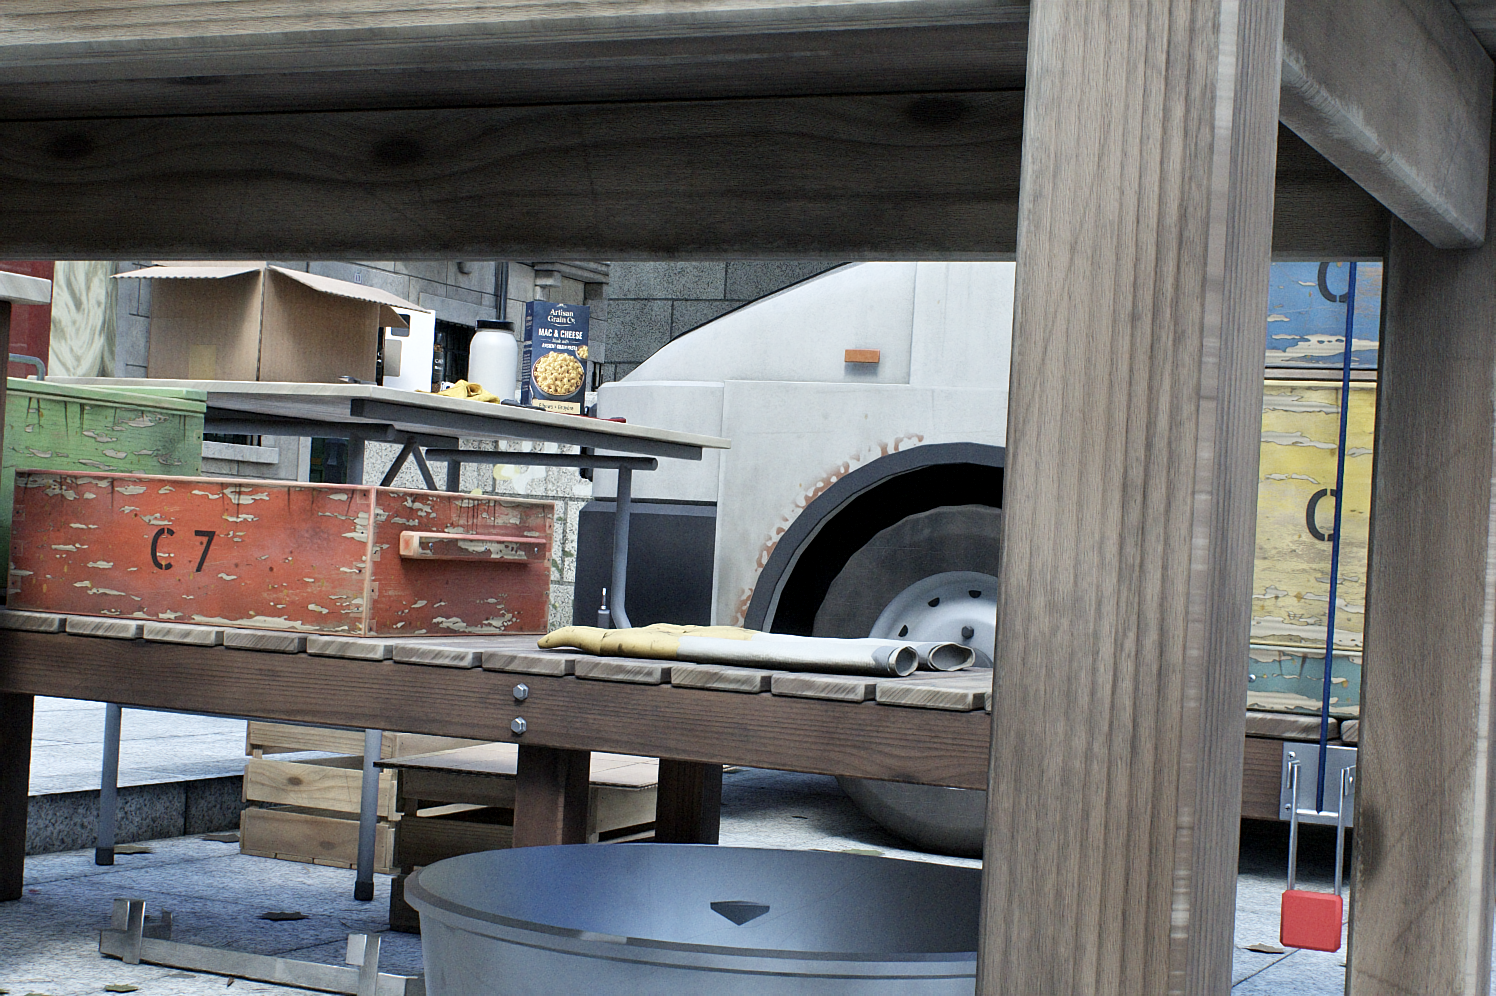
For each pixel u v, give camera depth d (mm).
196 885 3542
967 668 2743
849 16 601
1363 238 986
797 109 1099
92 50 703
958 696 2285
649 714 2431
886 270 4473
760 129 1107
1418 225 894
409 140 1189
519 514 2930
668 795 2837
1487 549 941
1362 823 957
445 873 883
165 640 2694
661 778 2842
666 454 4220
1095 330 555
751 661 2458
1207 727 551
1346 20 698
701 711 2406
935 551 4413
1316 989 3197
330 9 664
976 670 2706
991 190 1057
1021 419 562
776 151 1103
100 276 9605
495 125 1168
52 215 1286
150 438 3198
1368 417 2168
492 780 3192
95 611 2787
